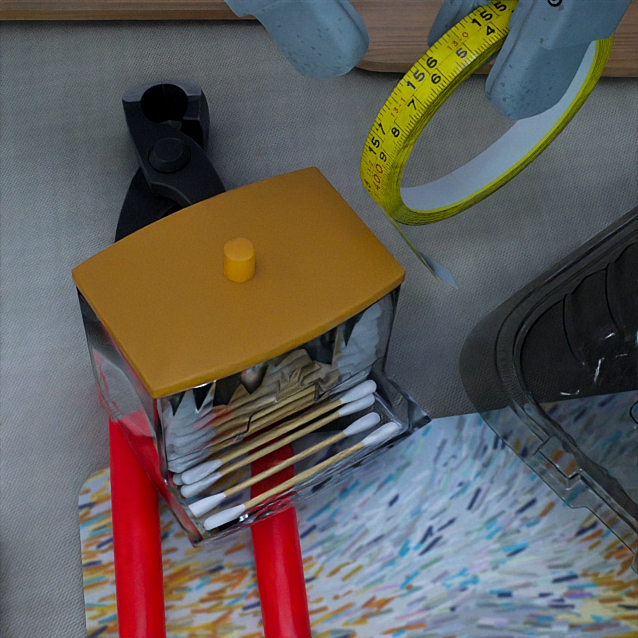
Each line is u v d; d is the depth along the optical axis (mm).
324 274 437
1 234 548
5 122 576
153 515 472
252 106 578
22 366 519
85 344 523
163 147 535
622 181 555
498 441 496
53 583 477
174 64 590
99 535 482
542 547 476
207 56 591
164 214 536
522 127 473
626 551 475
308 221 450
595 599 467
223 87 583
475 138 567
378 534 480
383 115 407
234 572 474
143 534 466
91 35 599
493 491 487
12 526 487
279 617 452
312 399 479
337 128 571
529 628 462
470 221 547
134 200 538
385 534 480
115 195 557
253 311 427
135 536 465
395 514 483
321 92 581
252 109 577
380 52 574
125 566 461
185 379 411
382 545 478
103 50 594
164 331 421
